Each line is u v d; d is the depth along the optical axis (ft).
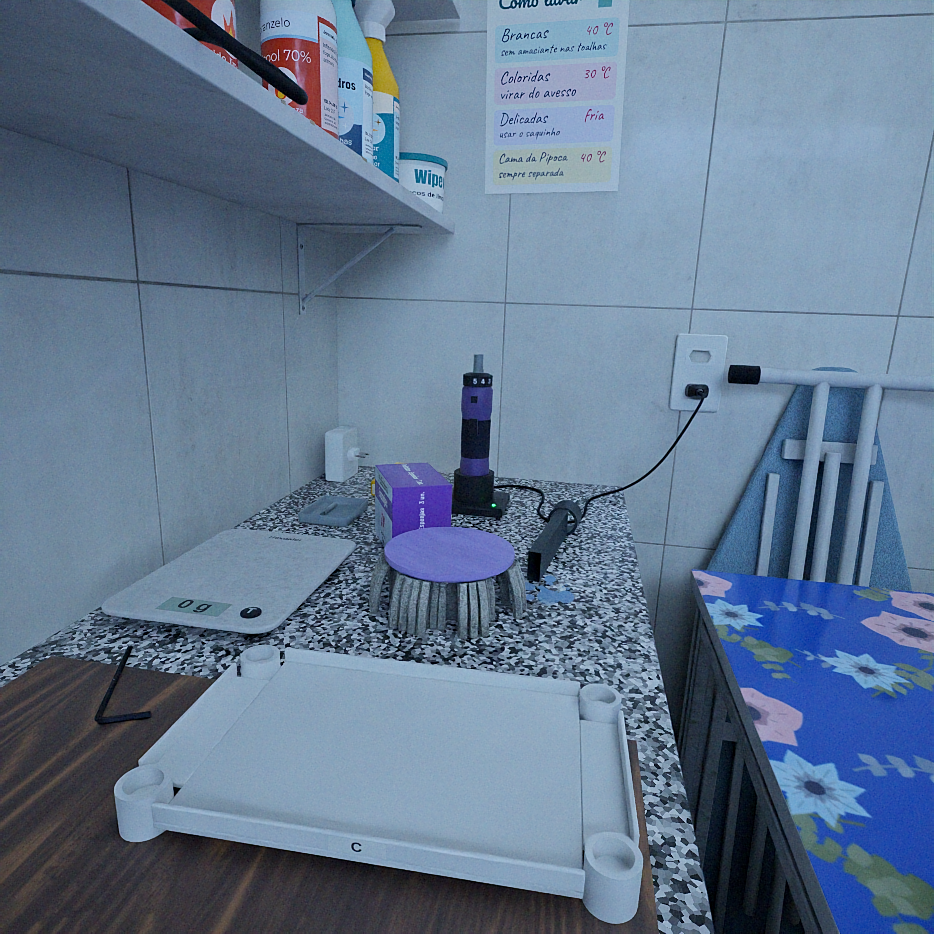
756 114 2.972
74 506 1.797
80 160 1.724
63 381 1.725
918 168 2.907
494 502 2.963
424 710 1.388
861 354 3.133
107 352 1.876
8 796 1.172
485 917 0.971
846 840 1.291
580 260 3.266
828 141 2.945
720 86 2.971
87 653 1.661
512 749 1.274
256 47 2.544
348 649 1.727
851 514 3.026
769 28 2.883
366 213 2.620
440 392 3.567
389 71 2.553
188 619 1.741
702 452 3.384
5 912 0.951
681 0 2.918
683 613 3.617
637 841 1.032
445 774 1.199
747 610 2.306
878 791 1.430
